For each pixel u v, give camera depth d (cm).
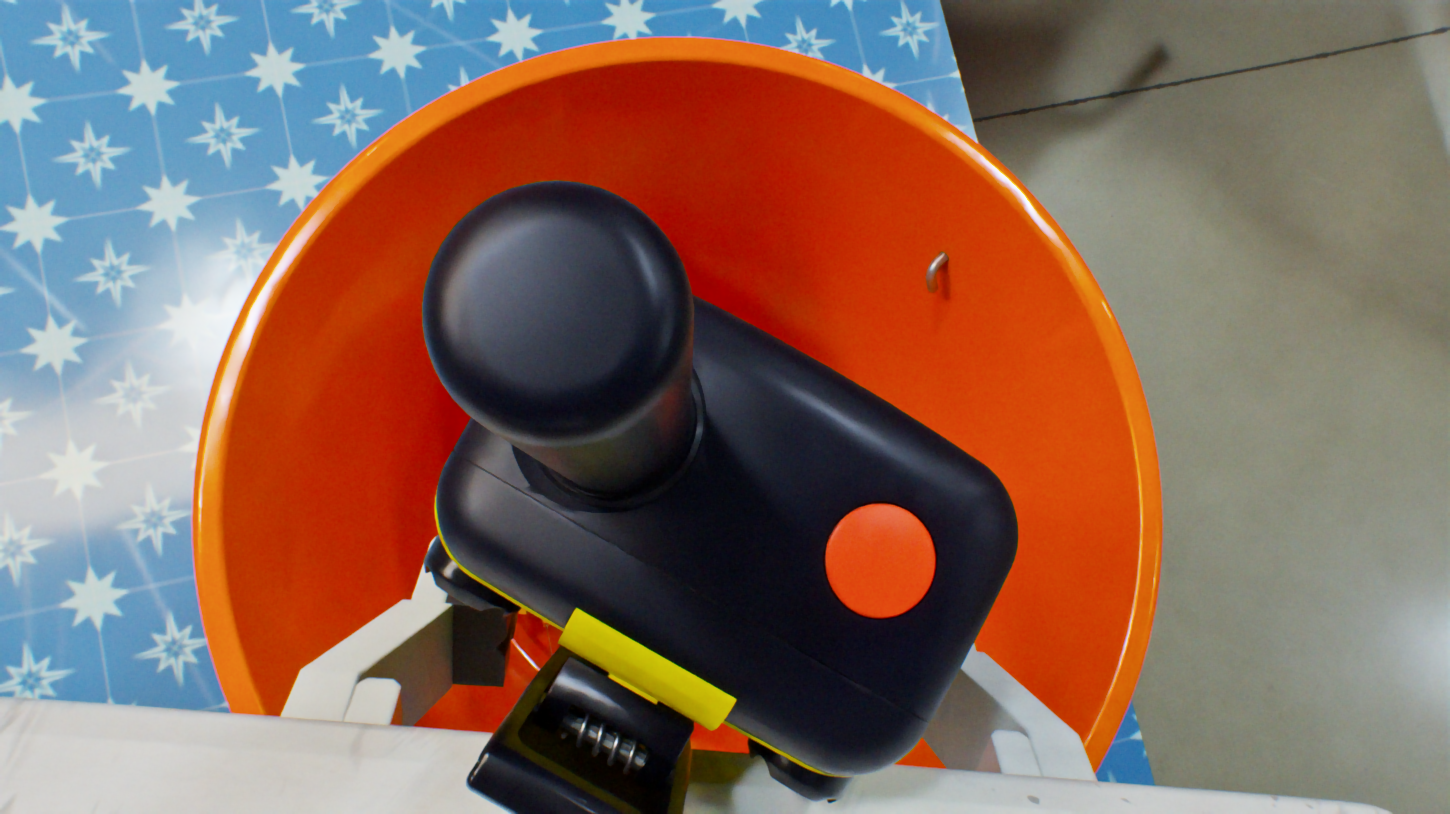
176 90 55.3
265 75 56.1
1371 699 144.5
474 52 57.7
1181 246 151.8
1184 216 152.6
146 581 51.4
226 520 26.2
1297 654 144.2
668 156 34.5
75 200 53.8
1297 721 142.7
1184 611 143.2
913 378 40.6
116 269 53.5
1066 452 32.5
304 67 56.4
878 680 10.2
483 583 11.0
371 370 34.5
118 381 52.7
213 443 26.2
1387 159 158.2
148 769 11.5
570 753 10.9
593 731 10.6
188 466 52.4
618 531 10.0
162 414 52.7
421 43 57.4
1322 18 160.7
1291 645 144.3
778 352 10.5
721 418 10.2
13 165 53.7
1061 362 31.8
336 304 30.2
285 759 11.9
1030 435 34.3
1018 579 34.8
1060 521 32.9
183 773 11.6
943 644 10.4
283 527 29.7
